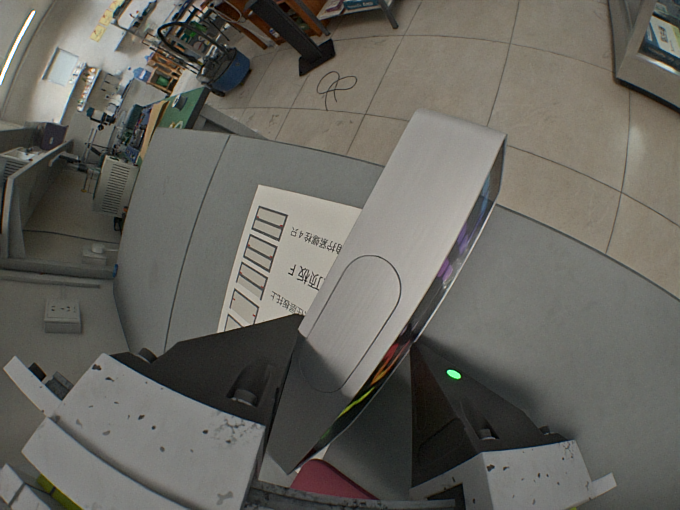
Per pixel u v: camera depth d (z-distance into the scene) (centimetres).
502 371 10.2
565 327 8.8
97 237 76.2
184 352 5.7
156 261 34.1
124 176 79.5
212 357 6.0
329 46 138.6
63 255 53.5
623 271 7.3
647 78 35.3
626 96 49.1
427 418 7.3
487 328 11.0
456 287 12.1
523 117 76.9
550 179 70.9
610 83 52.9
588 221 62.1
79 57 213.7
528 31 72.8
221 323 22.2
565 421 7.7
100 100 284.2
